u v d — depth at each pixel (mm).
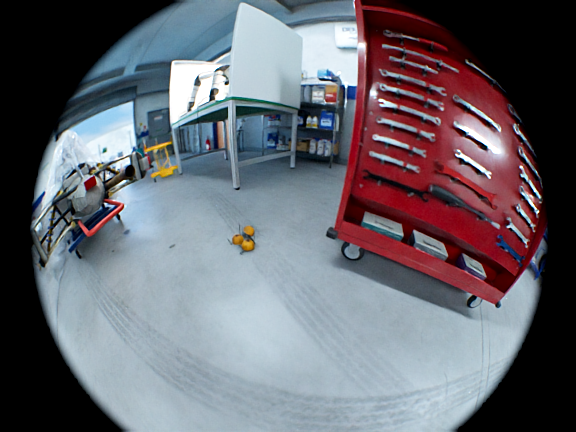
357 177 415
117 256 519
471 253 325
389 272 569
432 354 255
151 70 1363
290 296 489
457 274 311
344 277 555
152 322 332
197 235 716
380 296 479
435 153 259
